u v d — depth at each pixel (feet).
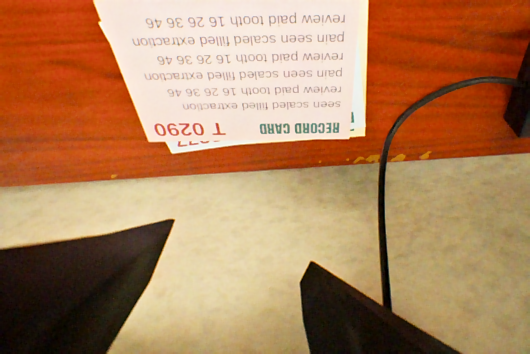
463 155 0.869
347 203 0.854
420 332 0.272
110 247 0.215
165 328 0.650
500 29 0.659
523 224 0.765
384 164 0.765
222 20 0.627
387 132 0.819
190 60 0.677
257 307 0.668
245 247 0.777
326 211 0.840
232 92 0.725
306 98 0.737
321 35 0.648
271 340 0.619
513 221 0.774
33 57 0.685
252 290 0.696
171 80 0.705
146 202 0.910
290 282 0.703
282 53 0.670
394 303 0.653
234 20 0.627
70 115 0.777
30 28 0.647
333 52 0.670
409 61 0.701
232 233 0.810
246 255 0.761
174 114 0.759
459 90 0.746
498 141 0.840
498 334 0.597
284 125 0.782
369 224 0.800
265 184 0.928
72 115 0.777
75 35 0.657
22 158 0.859
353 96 0.741
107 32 0.638
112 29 0.634
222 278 0.722
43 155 0.853
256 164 0.881
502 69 0.714
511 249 0.721
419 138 0.832
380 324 0.271
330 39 0.653
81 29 0.649
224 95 0.730
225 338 0.628
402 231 0.778
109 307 0.200
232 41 0.653
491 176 0.885
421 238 0.759
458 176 0.894
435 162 0.941
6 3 0.616
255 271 0.729
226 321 0.652
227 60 0.678
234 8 0.613
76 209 0.910
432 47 0.682
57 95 0.742
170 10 0.614
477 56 0.695
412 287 0.675
